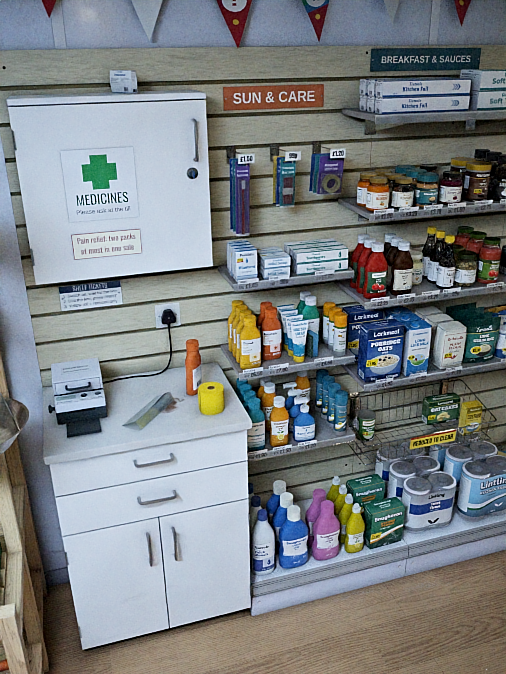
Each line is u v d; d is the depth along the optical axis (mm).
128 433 1905
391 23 2079
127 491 1948
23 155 1729
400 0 2059
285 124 2085
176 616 2207
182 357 2300
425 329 2236
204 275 2204
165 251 1952
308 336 2189
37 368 2152
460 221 2430
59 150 1752
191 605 2208
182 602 2190
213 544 2131
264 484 2637
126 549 2031
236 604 2270
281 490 2417
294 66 2022
